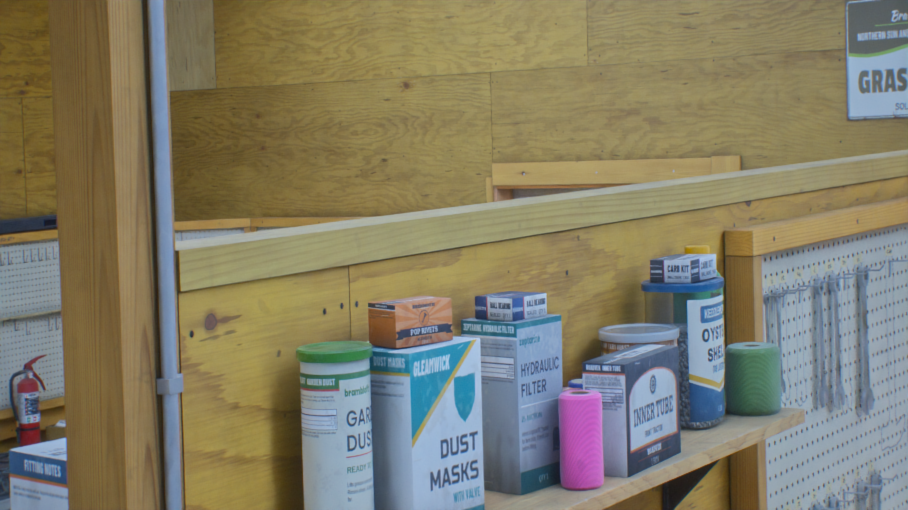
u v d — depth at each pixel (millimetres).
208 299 2023
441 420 2156
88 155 1923
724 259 3170
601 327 2795
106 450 1934
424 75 8855
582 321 2744
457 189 8776
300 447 2164
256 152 9559
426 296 2231
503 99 8579
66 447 1971
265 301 2107
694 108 7966
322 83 9254
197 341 2008
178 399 1985
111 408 1925
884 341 3727
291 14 9351
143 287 1938
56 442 2174
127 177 1916
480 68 8649
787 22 7676
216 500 2037
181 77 9855
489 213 2510
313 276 2183
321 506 2073
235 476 2064
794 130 7686
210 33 9705
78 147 1932
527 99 8497
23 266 9116
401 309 2148
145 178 1939
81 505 1962
